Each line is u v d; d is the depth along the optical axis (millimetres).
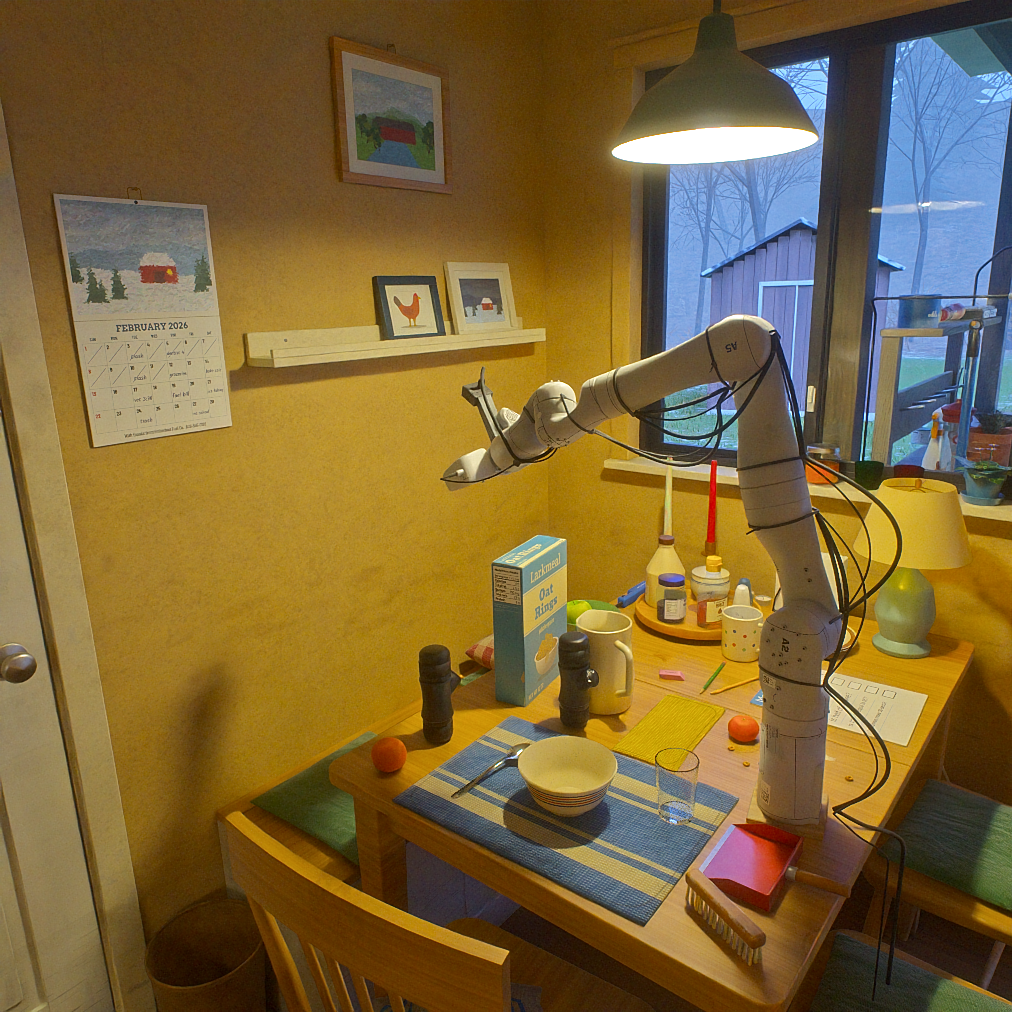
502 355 2289
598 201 2225
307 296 1744
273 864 904
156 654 1586
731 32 1251
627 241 2178
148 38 1409
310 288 1747
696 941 981
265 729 1820
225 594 1689
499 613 1525
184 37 1458
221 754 1738
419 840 1334
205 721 1695
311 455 1813
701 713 1501
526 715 1519
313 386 1790
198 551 1626
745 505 1142
